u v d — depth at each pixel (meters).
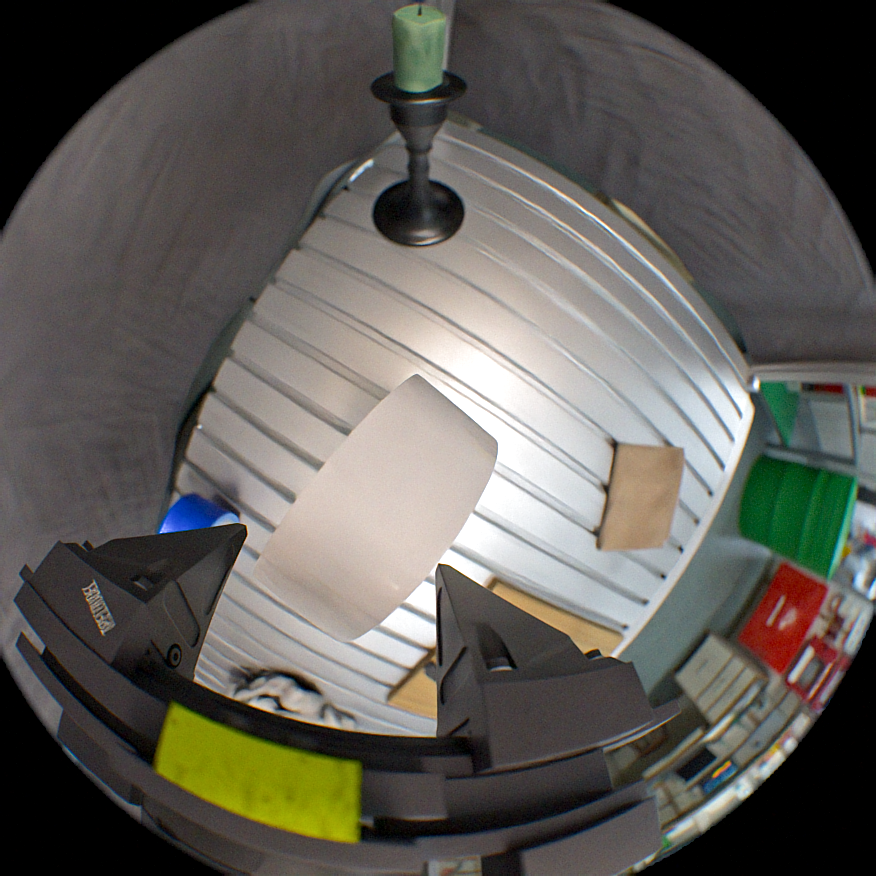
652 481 0.308
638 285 0.287
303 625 0.322
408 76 0.085
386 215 0.264
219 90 0.060
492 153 0.264
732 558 1.310
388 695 0.332
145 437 0.238
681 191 0.180
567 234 0.279
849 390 0.300
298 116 0.151
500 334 0.291
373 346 0.290
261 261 0.249
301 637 0.324
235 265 0.220
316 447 0.299
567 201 0.278
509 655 0.065
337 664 0.333
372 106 0.187
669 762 0.731
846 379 0.093
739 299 0.245
